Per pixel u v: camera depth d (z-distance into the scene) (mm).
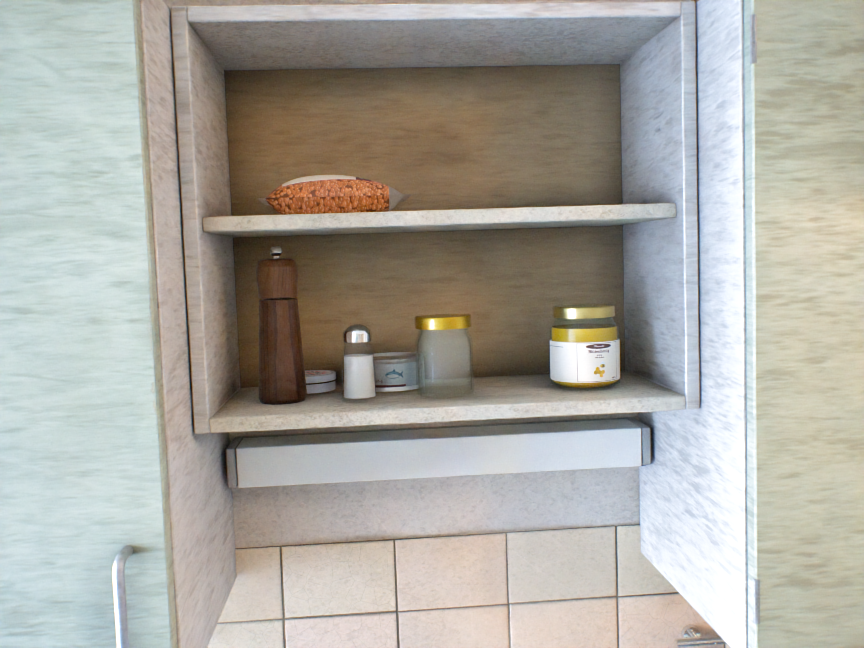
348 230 966
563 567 1137
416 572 1121
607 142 1098
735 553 840
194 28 863
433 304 1095
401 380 996
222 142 1021
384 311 1091
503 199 1093
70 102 721
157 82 781
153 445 748
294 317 947
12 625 749
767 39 766
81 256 731
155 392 745
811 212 781
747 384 802
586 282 1109
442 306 1096
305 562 1108
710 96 856
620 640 1151
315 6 848
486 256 1096
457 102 1079
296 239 1075
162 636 761
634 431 1061
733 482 838
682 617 1155
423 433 1073
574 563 1138
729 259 826
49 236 728
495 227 1031
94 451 744
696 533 941
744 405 810
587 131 1095
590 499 1139
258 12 844
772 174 775
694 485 941
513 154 1089
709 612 913
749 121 776
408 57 1018
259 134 1062
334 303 1085
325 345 1088
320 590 1112
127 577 754
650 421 1083
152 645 761
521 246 1099
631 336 1090
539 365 1112
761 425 791
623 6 873
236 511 1102
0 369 733
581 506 1139
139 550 754
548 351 1112
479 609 1132
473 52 1004
